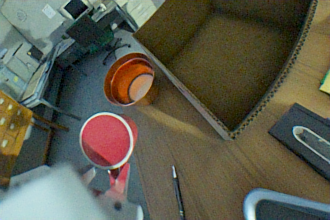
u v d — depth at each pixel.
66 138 0.989
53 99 1.770
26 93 1.238
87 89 1.645
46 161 0.742
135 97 0.356
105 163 0.071
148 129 0.229
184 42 0.361
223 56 0.211
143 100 0.256
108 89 0.368
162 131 0.198
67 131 1.087
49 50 2.562
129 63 0.432
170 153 0.136
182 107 0.215
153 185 0.094
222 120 0.113
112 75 0.422
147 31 0.329
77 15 1.795
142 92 0.353
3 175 0.303
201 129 0.134
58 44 2.445
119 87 0.400
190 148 0.118
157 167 0.124
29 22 2.362
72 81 2.153
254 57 0.131
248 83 0.115
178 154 0.123
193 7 0.333
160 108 0.263
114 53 1.775
